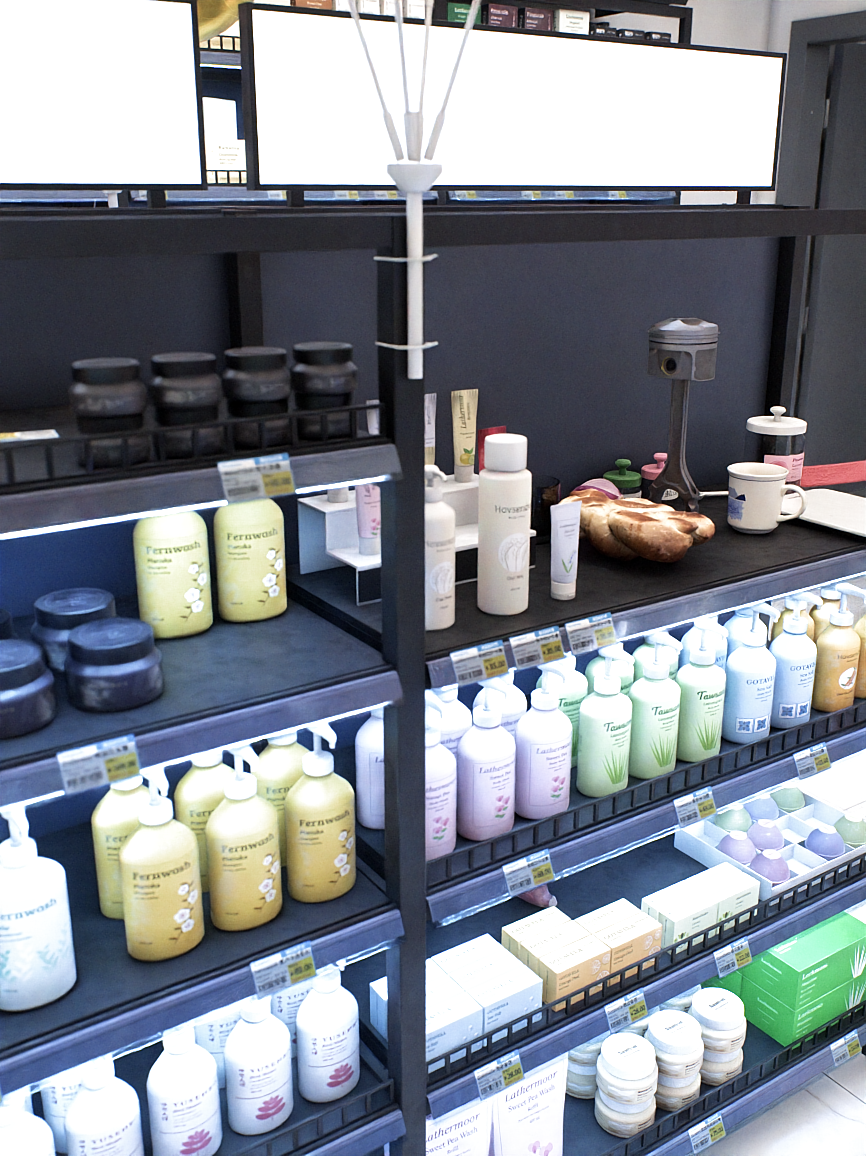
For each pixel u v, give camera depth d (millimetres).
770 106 1818
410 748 1238
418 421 1133
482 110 1530
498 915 1746
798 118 4167
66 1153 1311
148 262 1325
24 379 1283
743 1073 1812
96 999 1142
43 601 1197
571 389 1729
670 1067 1754
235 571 1300
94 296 1302
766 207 1856
